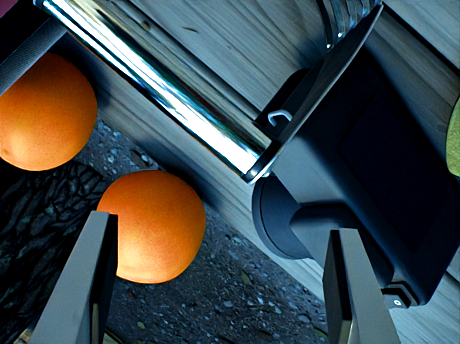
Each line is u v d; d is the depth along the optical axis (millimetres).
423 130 442
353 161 403
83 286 173
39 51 497
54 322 162
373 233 410
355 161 404
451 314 548
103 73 570
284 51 457
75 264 180
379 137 416
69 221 2544
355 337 169
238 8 453
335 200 404
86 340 173
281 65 467
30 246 2497
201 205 592
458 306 537
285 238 468
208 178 592
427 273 429
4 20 451
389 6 395
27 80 537
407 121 431
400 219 419
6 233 2492
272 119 407
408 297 426
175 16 486
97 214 198
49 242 2543
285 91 436
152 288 2896
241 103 513
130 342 3421
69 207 2520
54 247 2570
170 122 568
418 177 431
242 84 497
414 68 414
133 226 562
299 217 415
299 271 615
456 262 506
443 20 383
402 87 428
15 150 543
